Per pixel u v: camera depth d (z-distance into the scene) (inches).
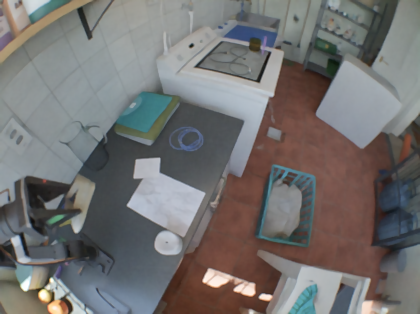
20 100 11.75
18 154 13.47
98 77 22.89
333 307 27.48
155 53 33.20
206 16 44.28
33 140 15.52
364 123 55.18
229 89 30.32
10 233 5.15
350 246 43.44
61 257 12.46
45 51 12.26
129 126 26.39
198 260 46.60
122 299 15.64
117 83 27.46
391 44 33.69
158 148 27.11
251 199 55.93
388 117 43.17
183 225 21.06
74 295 14.76
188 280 43.37
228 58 34.57
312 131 69.89
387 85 39.69
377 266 36.01
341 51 76.88
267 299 38.76
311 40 83.36
